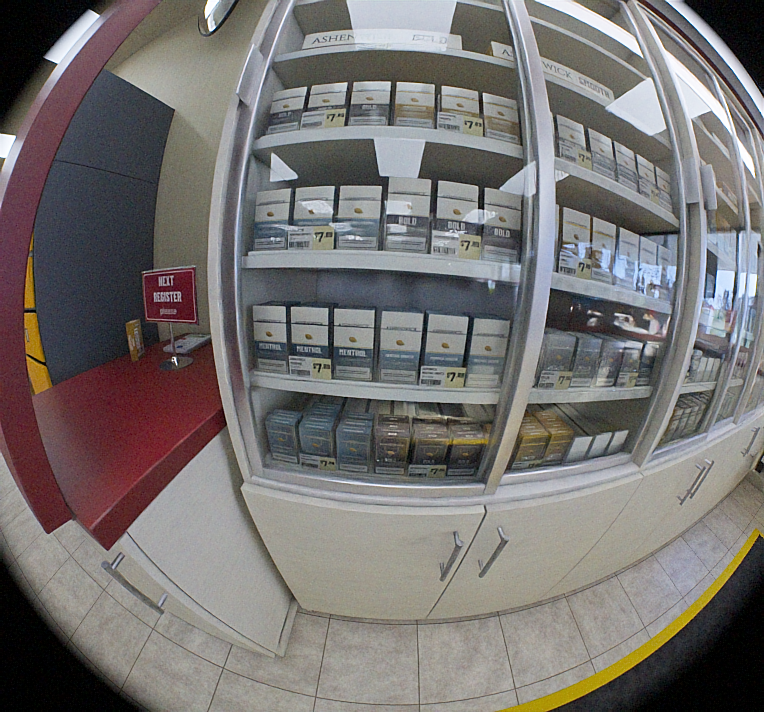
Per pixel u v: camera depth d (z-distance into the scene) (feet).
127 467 0.546
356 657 1.299
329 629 1.612
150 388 1.120
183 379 1.318
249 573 1.161
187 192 2.055
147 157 1.648
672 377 0.997
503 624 1.601
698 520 1.725
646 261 0.944
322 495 1.151
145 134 1.459
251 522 1.354
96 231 1.311
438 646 1.443
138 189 1.707
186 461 0.799
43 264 0.766
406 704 0.746
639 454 1.166
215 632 0.795
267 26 0.537
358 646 1.440
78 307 1.254
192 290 1.369
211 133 1.865
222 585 0.847
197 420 0.952
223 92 1.703
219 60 1.520
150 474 0.584
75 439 0.515
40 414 0.485
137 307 2.098
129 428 0.742
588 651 0.841
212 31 1.015
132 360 1.426
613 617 1.122
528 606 1.765
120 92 0.811
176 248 2.229
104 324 1.618
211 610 0.666
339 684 0.946
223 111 1.789
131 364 1.376
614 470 1.178
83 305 1.316
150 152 1.659
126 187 1.525
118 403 0.881
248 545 1.248
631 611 1.056
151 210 2.015
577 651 0.910
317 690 0.832
